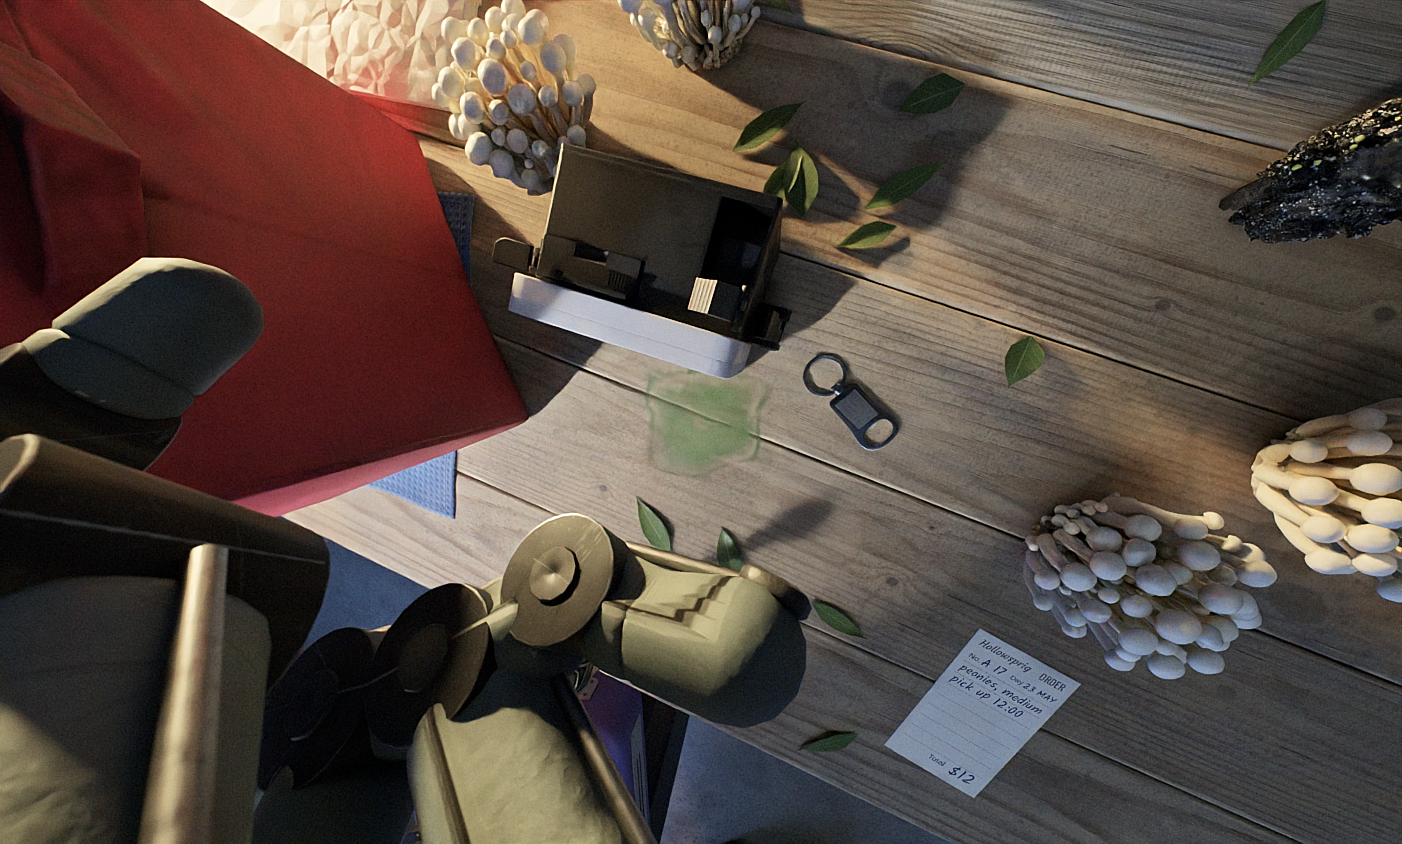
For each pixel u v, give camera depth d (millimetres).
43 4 163
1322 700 298
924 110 282
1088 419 297
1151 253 274
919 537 335
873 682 363
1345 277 257
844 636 362
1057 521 287
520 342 375
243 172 213
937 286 302
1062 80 268
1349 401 267
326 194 255
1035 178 280
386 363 253
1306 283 261
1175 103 259
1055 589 280
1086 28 261
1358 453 221
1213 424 283
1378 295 256
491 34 285
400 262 295
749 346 312
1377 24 236
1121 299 282
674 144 321
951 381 311
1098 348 289
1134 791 335
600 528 53
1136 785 334
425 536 434
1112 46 260
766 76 301
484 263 369
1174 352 281
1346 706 296
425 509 428
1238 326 272
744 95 306
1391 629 283
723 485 360
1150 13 254
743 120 309
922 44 279
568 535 54
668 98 316
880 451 329
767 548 362
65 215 139
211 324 62
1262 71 247
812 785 1420
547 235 238
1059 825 352
